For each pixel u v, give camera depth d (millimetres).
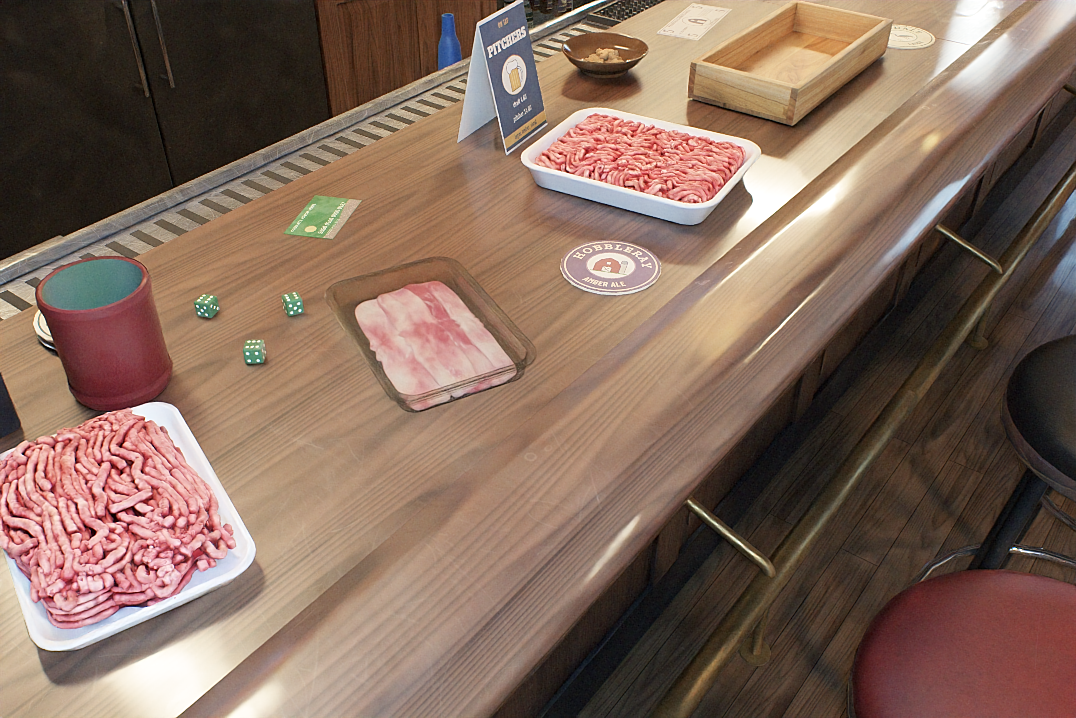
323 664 605
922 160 1148
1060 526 2182
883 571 2081
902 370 2619
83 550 646
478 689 625
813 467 2328
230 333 912
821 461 2344
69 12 2378
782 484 2283
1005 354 2674
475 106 1225
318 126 1277
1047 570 2084
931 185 1130
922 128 1212
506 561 672
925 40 1500
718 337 874
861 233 1024
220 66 2764
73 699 611
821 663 1902
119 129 2591
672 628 1965
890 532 2167
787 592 2037
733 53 1375
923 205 1107
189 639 645
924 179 1125
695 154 1124
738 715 1814
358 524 725
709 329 882
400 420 816
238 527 695
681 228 1063
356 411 825
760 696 1845
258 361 874
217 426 810
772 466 2252
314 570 691
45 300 790
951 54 1462
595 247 1027
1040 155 3574
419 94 1399
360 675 601
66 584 631
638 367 837
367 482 759
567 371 867
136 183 2688
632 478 748
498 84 1172
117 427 745
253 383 854
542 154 1132
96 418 770
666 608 2004
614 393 810
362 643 618
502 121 1187
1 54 2290
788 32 1501
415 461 777
